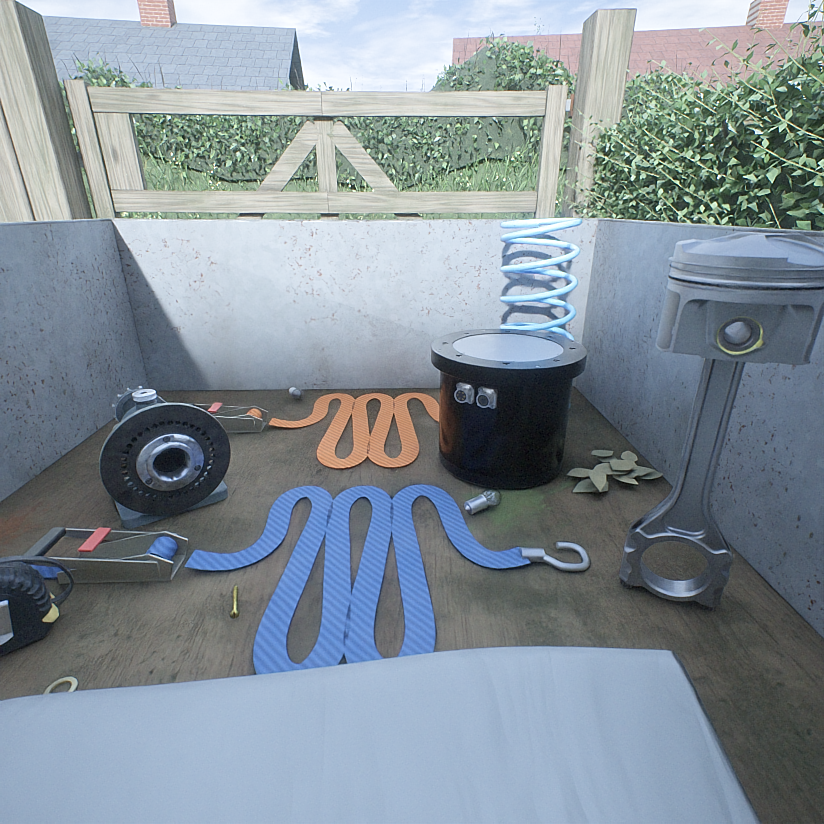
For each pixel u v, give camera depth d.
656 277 0.657
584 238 0.858
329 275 0.871
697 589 0.429
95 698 0.286
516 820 0.240
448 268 0.871
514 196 1.931
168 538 0.489
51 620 0.408
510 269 0.758
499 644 0.403
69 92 1.763
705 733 0.296
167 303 0.883
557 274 0.824
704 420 0.386
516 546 0.517
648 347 0.679
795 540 0.435
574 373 0.569
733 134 1.060
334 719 0.271
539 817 0.242
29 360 0.642
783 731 0.340
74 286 0.732
